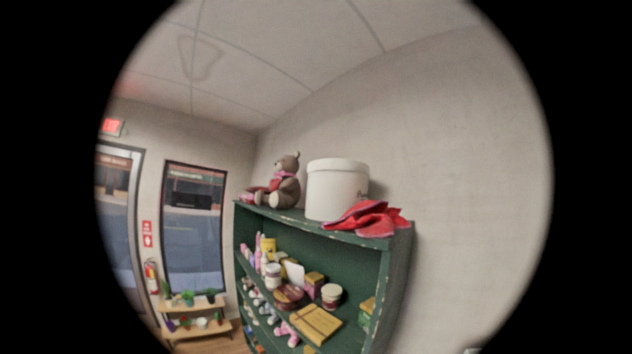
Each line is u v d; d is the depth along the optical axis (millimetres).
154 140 826
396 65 530
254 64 694
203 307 864
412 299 355
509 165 211
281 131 1264
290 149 1080
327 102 854
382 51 579
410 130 476
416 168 448
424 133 436
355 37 521
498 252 199
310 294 542
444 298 279
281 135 1247
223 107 1120
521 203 169
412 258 401
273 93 1004
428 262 359
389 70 558
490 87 238
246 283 947
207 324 777
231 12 315
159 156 883
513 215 186
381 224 249
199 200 1189
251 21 398
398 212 369
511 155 205
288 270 642
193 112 1103
